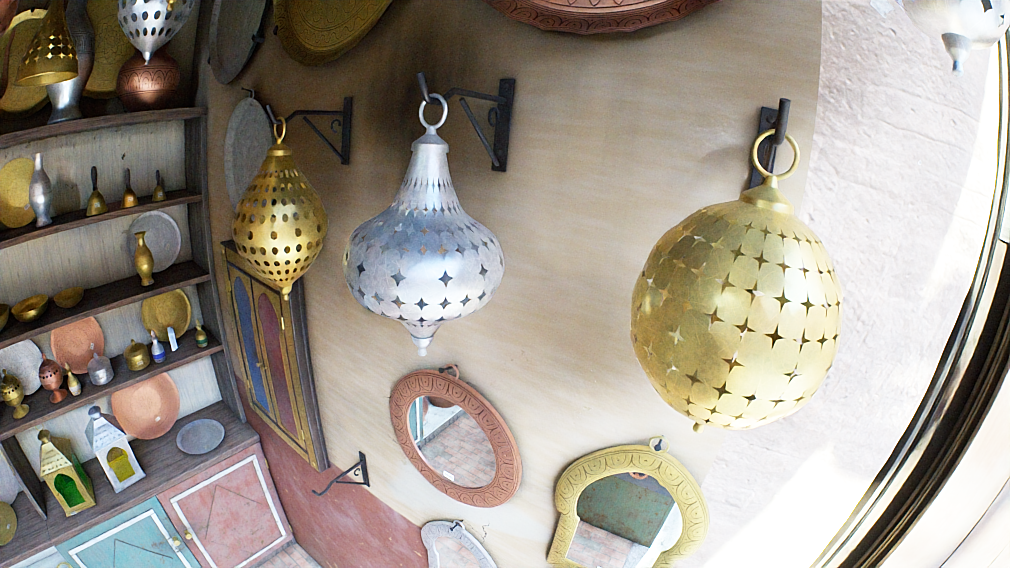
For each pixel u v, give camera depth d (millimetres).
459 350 655
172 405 1267
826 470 392
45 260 750
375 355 782
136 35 588
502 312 591
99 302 865
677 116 403
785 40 315
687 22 364
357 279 379
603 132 451
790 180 356
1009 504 183
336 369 881
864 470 363
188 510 1102
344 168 700
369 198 681
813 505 408
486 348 624
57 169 728
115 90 835
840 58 291
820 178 339
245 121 867
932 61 224
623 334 501
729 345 222
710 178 402
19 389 599
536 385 592
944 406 301
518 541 713
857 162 311
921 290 293
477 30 497
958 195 246
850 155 314
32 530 517
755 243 227
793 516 425
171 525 1028
